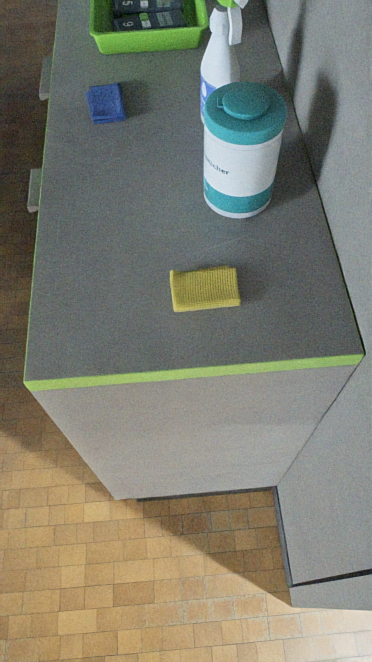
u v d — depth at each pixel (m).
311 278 0.706
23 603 1.303
